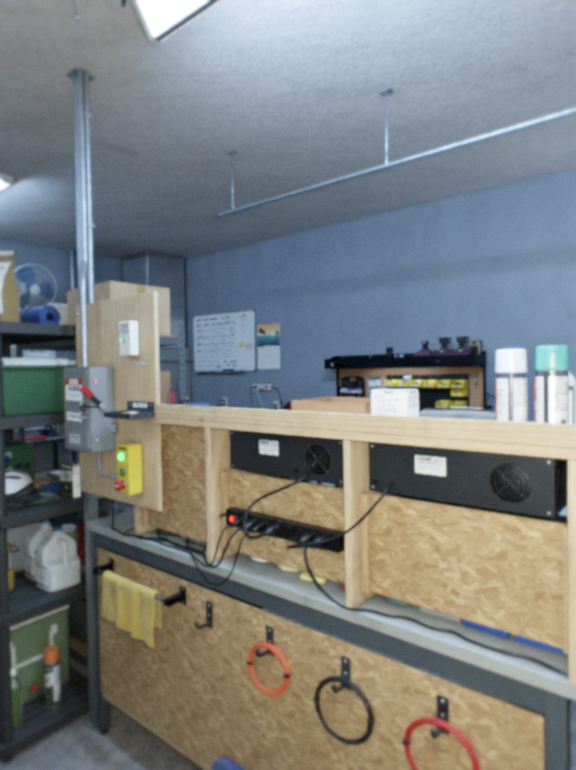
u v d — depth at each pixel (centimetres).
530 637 110.0
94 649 217.3
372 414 131.5
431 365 362.2
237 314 514.6
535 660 106.3
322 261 448.7
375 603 134.4
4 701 196.7
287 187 350.3
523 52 203.5
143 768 193.5
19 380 208.1
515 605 111.8
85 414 191.8
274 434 151.8
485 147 291.6
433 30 189.3
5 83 219.0
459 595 119.7
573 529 98.4
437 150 215.5
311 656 140.3
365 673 129.5
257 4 174.2
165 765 194.8
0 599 195.7
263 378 496.4
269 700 150.6
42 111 243.0
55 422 210.7
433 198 378.5
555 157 307.4
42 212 395.6
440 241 380.9
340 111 247.8
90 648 217.9
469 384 365.0
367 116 253.2
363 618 128.7
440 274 381.6
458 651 113.4
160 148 285.5
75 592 217.5
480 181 345.3
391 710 125.1
